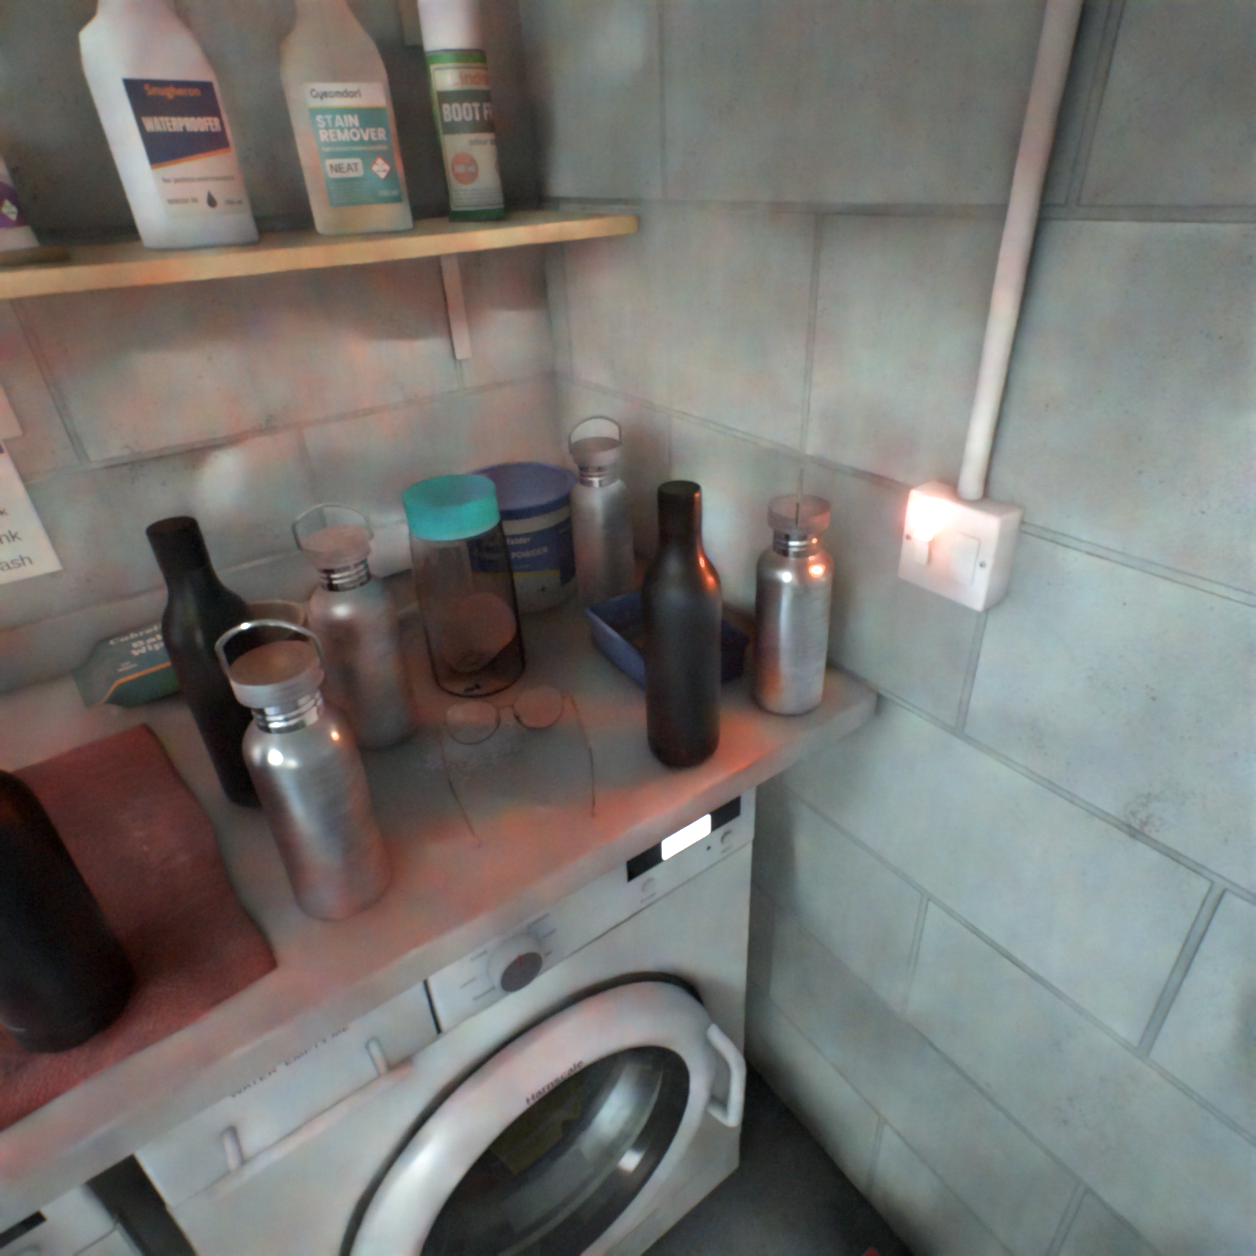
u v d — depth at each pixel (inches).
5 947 18.75
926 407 26.93
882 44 24.20
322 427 39.97
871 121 25.25
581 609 39.57
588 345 42.51
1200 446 20.80
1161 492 21.90
